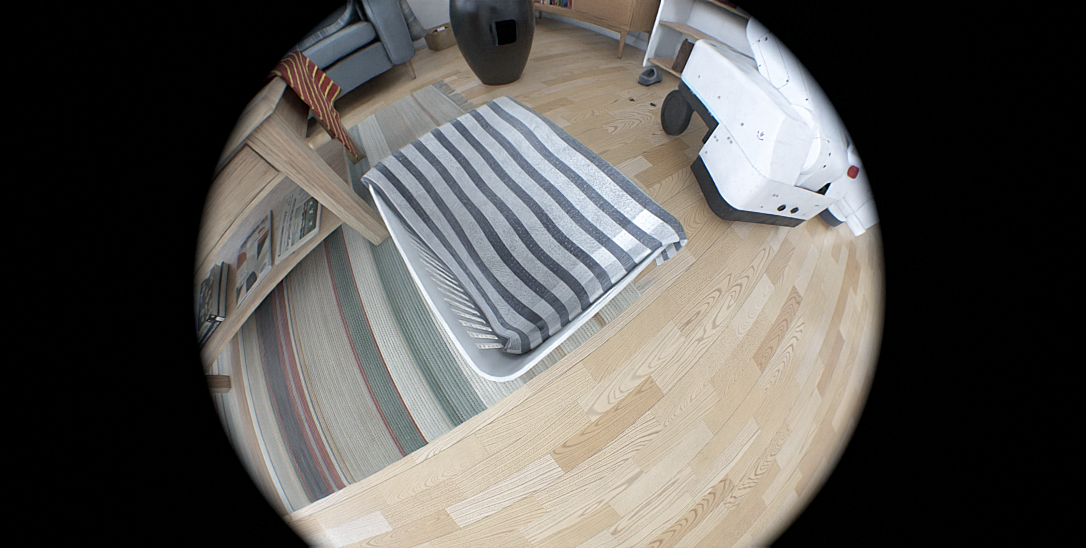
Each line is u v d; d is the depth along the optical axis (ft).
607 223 1.145
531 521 1.228
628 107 2.563
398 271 1.816
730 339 1.614
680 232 0.937
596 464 1.370
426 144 1.200
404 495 1.262
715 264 1.826
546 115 2.460
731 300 1.718
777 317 1.652
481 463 1.379
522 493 1.306
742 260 1.839
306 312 1.705
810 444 1.211
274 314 1.699
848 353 1.456
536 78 2.830
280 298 1.758
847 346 1.484
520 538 1.176
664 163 2.205
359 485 1.253
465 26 1.734
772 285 1.755
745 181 1.355
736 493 1.180
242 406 1.339
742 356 1.562
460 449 1.410
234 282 1.300
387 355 1.603
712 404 1.459
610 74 2.926
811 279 1.769
